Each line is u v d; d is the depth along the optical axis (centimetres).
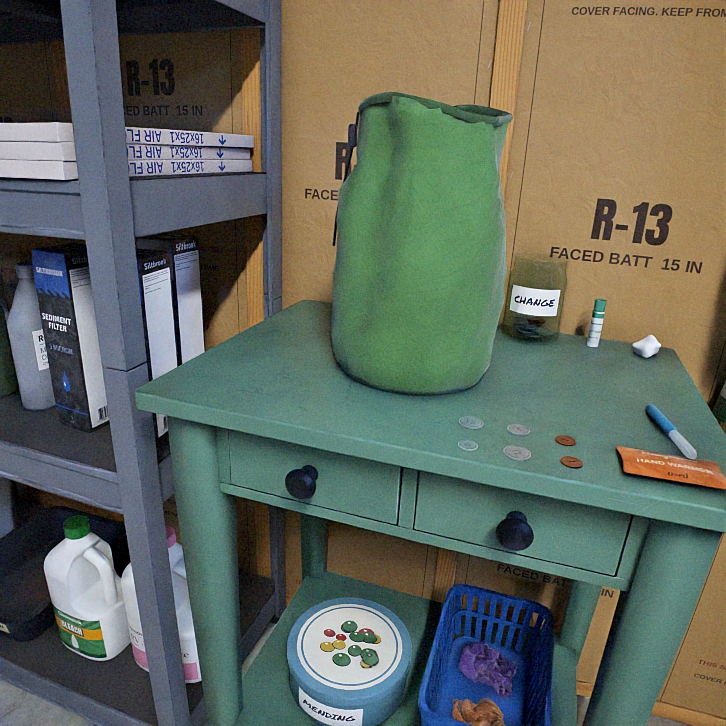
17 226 61.7
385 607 92.6
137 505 69.8
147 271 69.8
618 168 75.9
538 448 50.1
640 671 52.0
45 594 113.2
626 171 75.7
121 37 93.5
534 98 76.6
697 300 78.1
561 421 55.5
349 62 82.8
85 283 73.2
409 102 51.2
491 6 74.5
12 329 79.3
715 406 79.4
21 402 87.3
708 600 92.6
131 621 94.2
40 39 94.7
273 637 95.0
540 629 98.8
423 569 110.4
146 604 76.3
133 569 74.5
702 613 93.7
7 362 87.6
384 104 54.1
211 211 75.1
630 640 51.2
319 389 60.5
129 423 65.3
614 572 50.9
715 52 67.7
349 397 58.8
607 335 83.9
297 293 98.9
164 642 78.4
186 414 56.5
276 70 83.5
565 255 82.1
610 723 55.4
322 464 57.7
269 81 82.6
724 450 50.9
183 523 65.8
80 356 74.7
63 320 73.4
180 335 87.2
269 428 53.6
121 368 62.8
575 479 45.4
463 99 79.5
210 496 62.7
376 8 79.1
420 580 111.5
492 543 54.1
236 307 104.3
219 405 55.7
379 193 55.8
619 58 71.4
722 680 96.6
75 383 76.5
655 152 73.7
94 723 97.8
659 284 79.0
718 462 48.8
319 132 87.9
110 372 63.6
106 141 54.3
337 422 53.3
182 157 74.2
